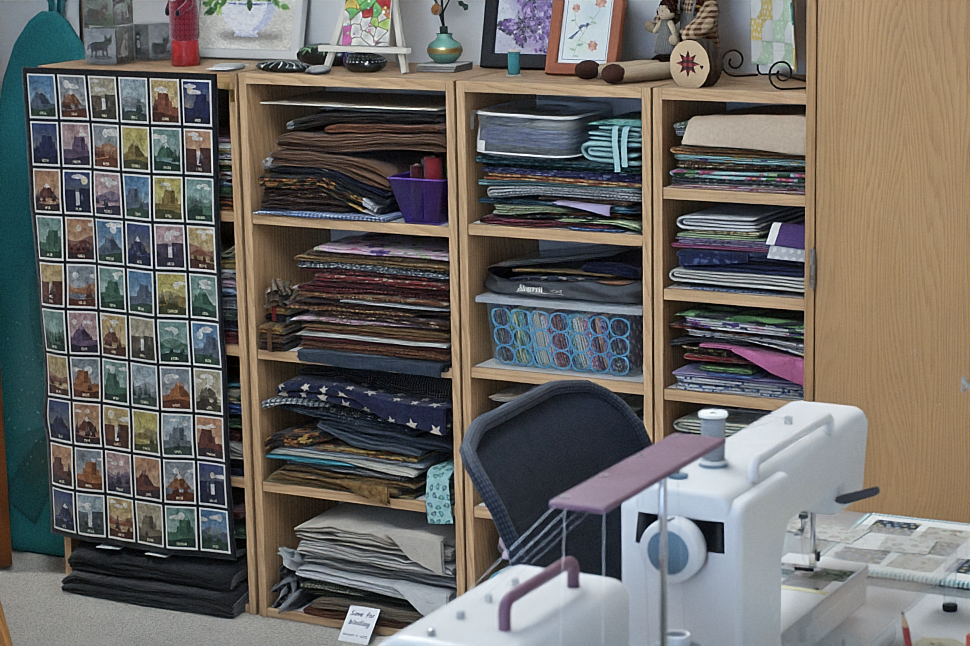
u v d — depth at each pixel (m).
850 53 4.200
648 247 4.758
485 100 4.976
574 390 3.232
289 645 5.194
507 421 3.070
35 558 5.867
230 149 5.231
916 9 4.124
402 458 5.141
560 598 2.182
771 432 2.758
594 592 2.200
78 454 5.513
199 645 5.206
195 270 5.278
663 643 2.108
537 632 2.097
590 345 4.892
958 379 4.204
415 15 5.319
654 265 4.756
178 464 5.389
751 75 4.864
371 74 5.064
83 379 5.470
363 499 5.203
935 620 2.985
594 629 2.173
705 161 4.695
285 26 5.413
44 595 5.576
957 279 4.172
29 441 5.870
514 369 4.979
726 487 2.532
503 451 3.003
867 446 4.318
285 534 5.426
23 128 5.791
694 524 2.521
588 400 3.241
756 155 4.638
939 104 4.133
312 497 5.515
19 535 5.913
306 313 5.237
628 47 5.084
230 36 5.482
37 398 5.846
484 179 4.954
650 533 2.522
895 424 4.282
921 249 4.197
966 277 4.163
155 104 5.243
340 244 5.167
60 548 5.855
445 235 4.983
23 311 5.842
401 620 5.199
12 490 5.910
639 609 2.577
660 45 4.868
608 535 3.153
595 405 3.244
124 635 5.283
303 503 5.483
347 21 5.110
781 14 4.713
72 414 5.505
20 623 5.379
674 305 4.815
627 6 5.068
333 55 5.138
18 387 5.872
